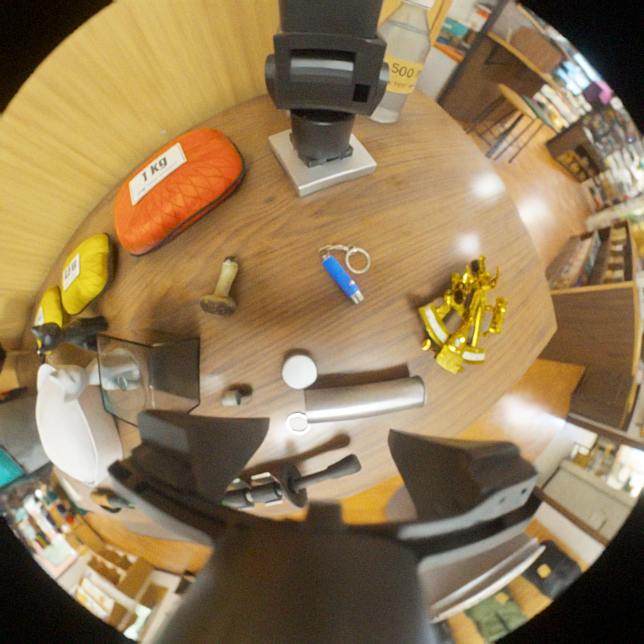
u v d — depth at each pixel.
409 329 0.202
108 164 0.157
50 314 0.151
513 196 0.978
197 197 0.159
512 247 0.206
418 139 0.205
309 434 0.198
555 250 0.986
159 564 0.860
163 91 0.115
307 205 0.201
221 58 0.111
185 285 0.198
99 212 0.195
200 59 0.098
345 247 0.200
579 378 0.987
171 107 0.148
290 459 0.198
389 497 0.935
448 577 0.246
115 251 0.196
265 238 0.200
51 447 0.081
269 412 0.198
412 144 0.205
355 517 0.930
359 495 0.932
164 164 0.138
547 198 0.995
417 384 0.173
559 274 0.816
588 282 0.550
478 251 0.205
